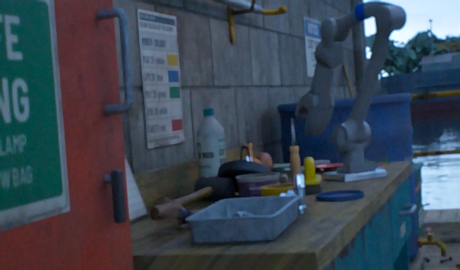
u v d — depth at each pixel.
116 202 1.174
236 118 2.840
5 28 0.962
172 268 1.317
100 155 1.175
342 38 2.281
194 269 1.303
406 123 2.985
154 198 1.998
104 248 1.170
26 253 0.978
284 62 3.546
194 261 1.302
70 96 1.101
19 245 0.964
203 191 1.946
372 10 2.154
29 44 1.010
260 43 3.193
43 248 1.014
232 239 1.365
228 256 1.280
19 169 0.973
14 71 0.975
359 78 5.371
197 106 2.473
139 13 2.091
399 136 2.931
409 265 2.949
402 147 2.950
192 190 2.249
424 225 5.807
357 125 2.228
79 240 1.102
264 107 3.194
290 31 3.690
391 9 2.075
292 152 2.221
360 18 2.185
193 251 1.323
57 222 1.050
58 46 1.079
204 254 1.296
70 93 1.102
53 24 1.068
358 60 5.367
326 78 2.318
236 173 1.991
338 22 2.251
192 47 2.461
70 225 1.081
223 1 2.588
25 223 0.978
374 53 2.142
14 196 0.959
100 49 1.194
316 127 2.380
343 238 1.443
